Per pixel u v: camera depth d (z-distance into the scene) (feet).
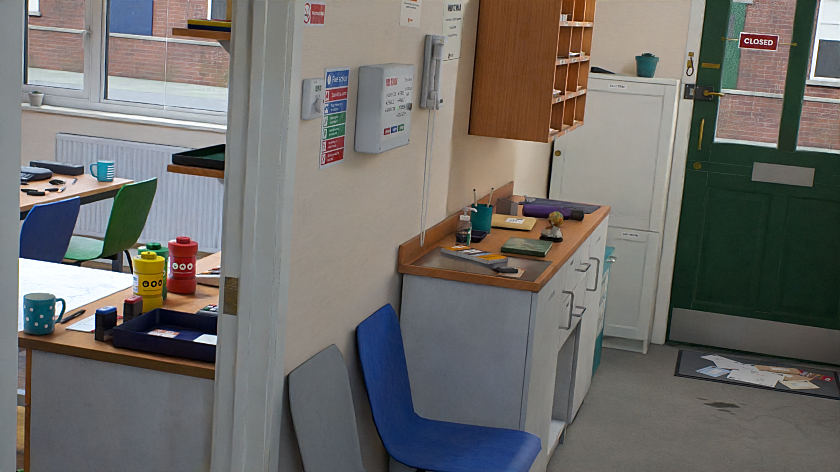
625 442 16.233
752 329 20.845
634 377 19.209
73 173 19.593
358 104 10.446
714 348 21.085
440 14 12.732
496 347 12.224
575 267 14.460
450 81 13.488
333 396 10.308
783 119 20.149
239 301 9.164
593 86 20.060
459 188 14.546
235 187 9.062
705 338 21.095
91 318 10.870
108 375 10.059
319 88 9.329
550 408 13.909
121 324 10.233
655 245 20.199
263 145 8.943
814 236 20.342
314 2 9.205
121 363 9.967
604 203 20.354
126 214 18.181
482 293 12.173
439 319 12.346
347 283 10.857
